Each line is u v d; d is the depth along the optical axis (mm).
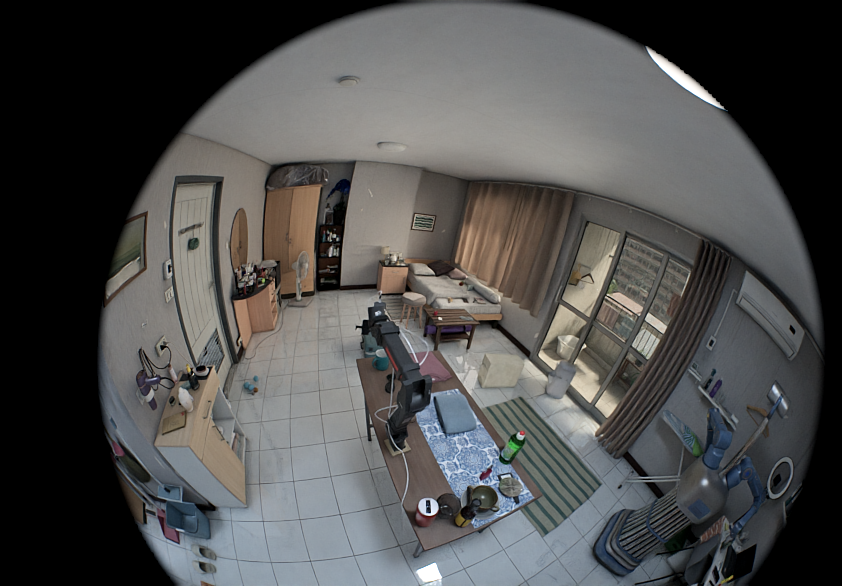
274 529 889
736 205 326
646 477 1628
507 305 3589
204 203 709
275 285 2538
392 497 1405
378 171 2874
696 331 1224
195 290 963
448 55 296
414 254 4477
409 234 4164
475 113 884
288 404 1744
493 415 2269
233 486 810
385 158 2511
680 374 1397
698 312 1180
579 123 651
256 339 2273
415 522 707
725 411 1056
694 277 1227
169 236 380
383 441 964
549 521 1429
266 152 1170
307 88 349
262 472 1169
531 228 2783
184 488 496
